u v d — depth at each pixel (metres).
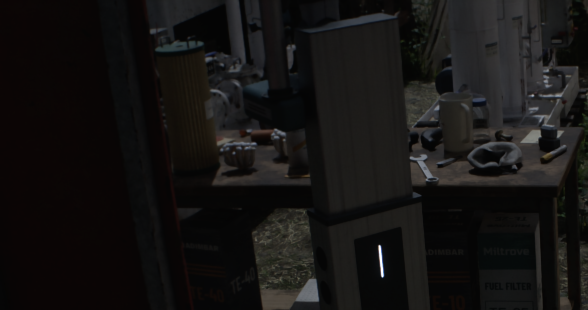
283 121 2.592
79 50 1.982
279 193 3.205
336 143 2.655
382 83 2.673
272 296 3.929
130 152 2.003
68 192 2.109
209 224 3.415
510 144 3.210
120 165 2.064
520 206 3.110
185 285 2.144
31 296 2.227
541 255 3.153
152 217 2.056
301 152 3.318
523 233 3.187
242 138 3.695
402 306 2.888
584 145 6.320
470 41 5.156
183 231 3.427
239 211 3.510
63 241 2.157
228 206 3.281
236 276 3.488
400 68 2.688
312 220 2.764
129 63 1.944
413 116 7.242
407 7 8.485
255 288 3.597
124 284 2.170
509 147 3.206
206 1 7.988
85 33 1.966
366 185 2.737
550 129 3.322
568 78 6.890
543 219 3.108
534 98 6.030
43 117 2.053
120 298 2.186
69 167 2.086
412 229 2.835
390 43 2.651
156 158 2.043
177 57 3.191
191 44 3.256
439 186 3.104
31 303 2.234
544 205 3.090
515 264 3.230
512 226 3.240
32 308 2.239
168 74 3.215
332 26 2.576
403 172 2.785
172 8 7.479
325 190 2.684
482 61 5.199
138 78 1.979
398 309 2.884
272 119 2.624
